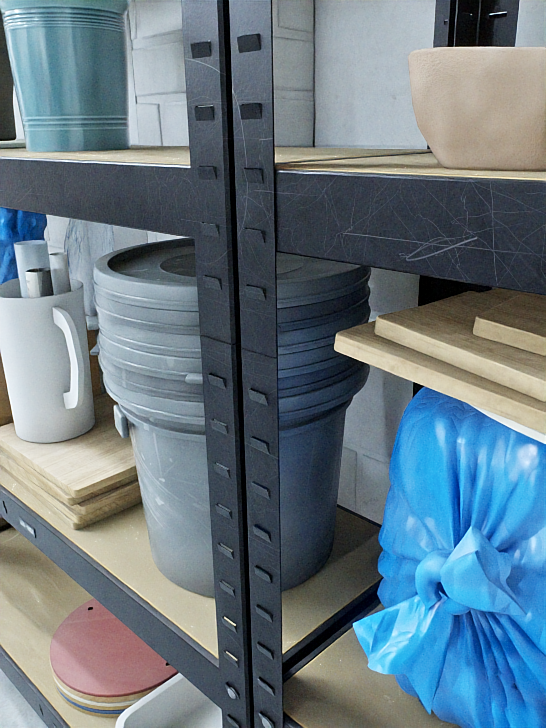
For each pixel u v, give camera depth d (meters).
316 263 0.689
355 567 0.756
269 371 0.460
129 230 1.356
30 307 0.860
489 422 0.435
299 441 0.652
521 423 0.366
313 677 0.607
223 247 0.461
